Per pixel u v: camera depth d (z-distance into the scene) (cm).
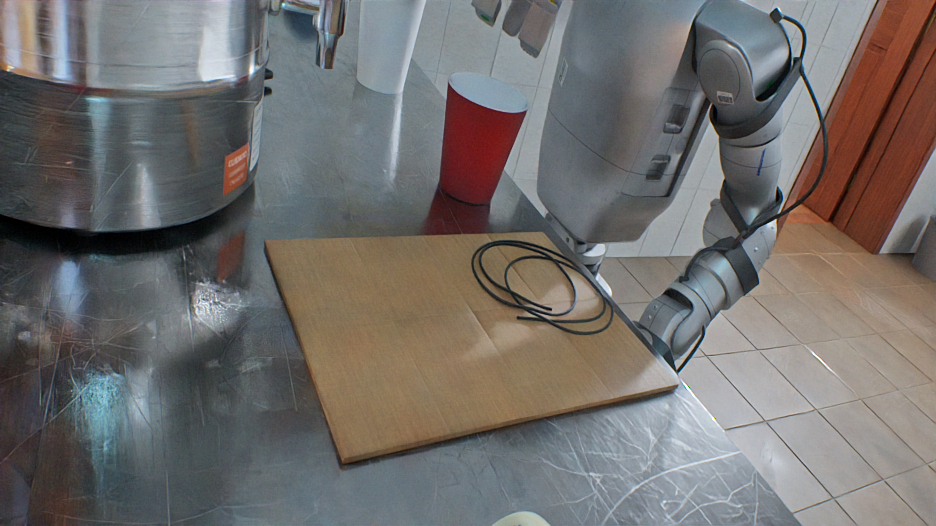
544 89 223.7
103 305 42.1
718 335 254.8
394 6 81.6
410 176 69.9
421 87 94.0
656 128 73.9
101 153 43.5
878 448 223.9
